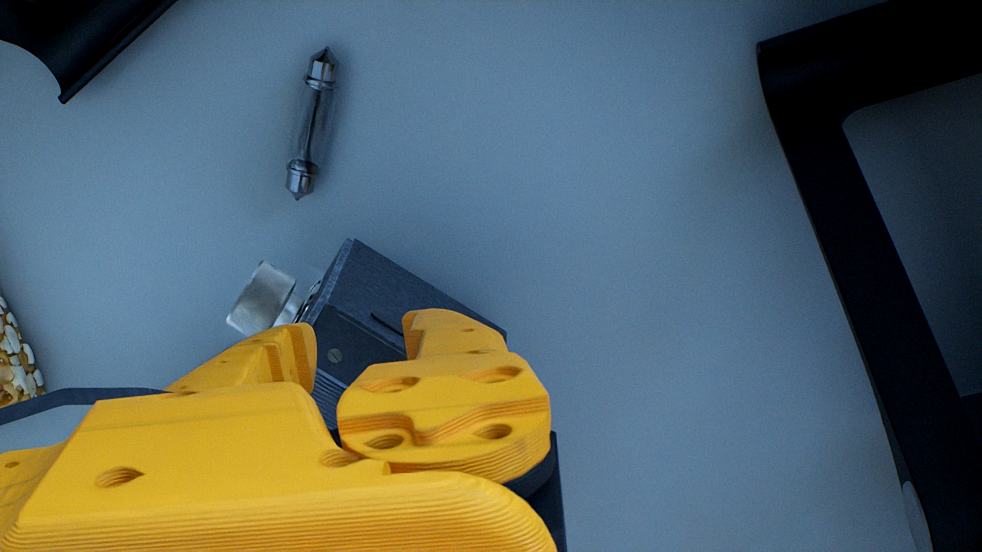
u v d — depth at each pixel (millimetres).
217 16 261
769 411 286
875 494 292
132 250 289
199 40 264
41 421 315
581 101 259
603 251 273
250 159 275
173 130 274
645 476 298
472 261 279
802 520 298
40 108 276
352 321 229
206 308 294
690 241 270
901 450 198
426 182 272
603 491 302
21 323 303
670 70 253
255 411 118
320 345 235
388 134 268
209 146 275
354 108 266
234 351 181
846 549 300
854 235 223
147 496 105
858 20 235
